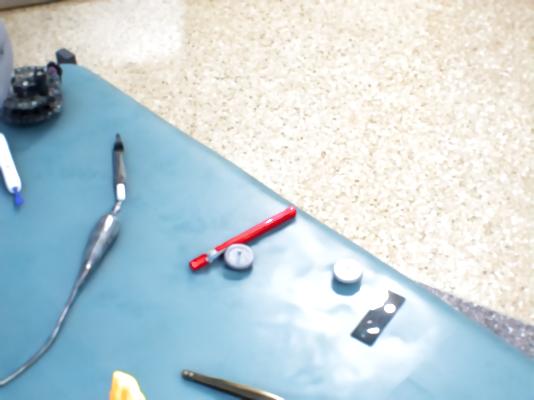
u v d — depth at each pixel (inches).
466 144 90.23
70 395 33.27
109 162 43.33
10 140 44.55
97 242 38.14
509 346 35.26
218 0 111.11
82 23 107.17
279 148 89.64
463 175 86.69
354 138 90.86
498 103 95.42
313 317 36.16
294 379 33.90
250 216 40.54
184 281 37.63
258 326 35.80
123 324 35.88
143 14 108.65
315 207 83.29
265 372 34.14
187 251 38.91
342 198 84.21
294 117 93.41
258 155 88.83
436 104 95.21
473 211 82.92
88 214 40.60
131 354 34.75
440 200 84.03
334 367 34.32
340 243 39.36
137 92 96.65
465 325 35.89
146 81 98.17
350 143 90.26
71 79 48.47
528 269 77.47
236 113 93.89
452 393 33.41
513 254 78.82
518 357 34.69
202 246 39.13
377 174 86.76
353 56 101.90
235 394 33.24
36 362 34.41
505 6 110.55
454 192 84.87
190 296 37.01
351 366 34.36
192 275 37.88
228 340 35.28
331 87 97.40
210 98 95.84
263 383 33.76
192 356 34.70
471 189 85.19
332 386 33.67
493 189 85.20
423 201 83.93
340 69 99.96
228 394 33.33
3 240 39.32
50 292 37.10
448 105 95.09
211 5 110.21
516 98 96.13
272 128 92.03
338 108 94.59
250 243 39.28
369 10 109.46
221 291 37.20
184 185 42.05
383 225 81.53
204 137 90.91
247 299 36.87
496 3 111.07
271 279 37.71
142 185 42.06
